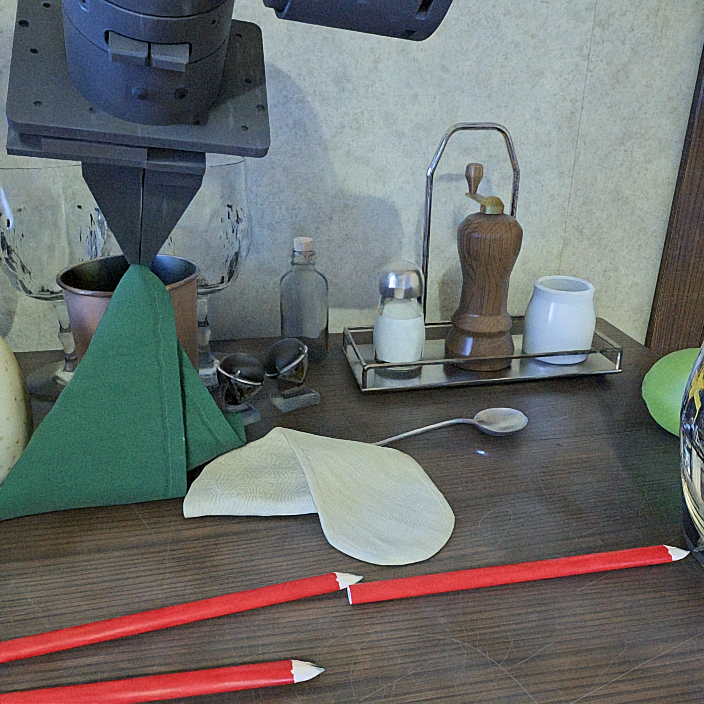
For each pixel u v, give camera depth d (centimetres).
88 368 36.5
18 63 26.8
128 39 23.6
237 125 28.8
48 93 26.7
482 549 35.1
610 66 60.6
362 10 23.5
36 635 28.7
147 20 22.9
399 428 46.4
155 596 31.7
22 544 35.0
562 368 53.4
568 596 32.1
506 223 49.1
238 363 44.7
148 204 32.3
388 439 44.0
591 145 63.2
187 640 29.4
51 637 28.5
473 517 37.5
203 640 29.4
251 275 61.8
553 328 52.8
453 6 56.2
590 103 61.6
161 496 37.8
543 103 60.8
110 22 23.2
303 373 47.9
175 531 36.1
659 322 70.9
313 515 37.5
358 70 56.7
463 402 50.0
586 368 53.4
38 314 59.6
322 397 50.5
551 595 32.1
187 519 37.0
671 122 63.8
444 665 28.3
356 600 31.1
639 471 41.9
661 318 70.8
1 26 50.8
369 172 60.2
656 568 33.9
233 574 33.2
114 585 32.4
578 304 52.3
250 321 63.5
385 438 45.2
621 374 54.9
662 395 43.8
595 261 68.0
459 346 52.8
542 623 30.5
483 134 60.8
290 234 61.0
